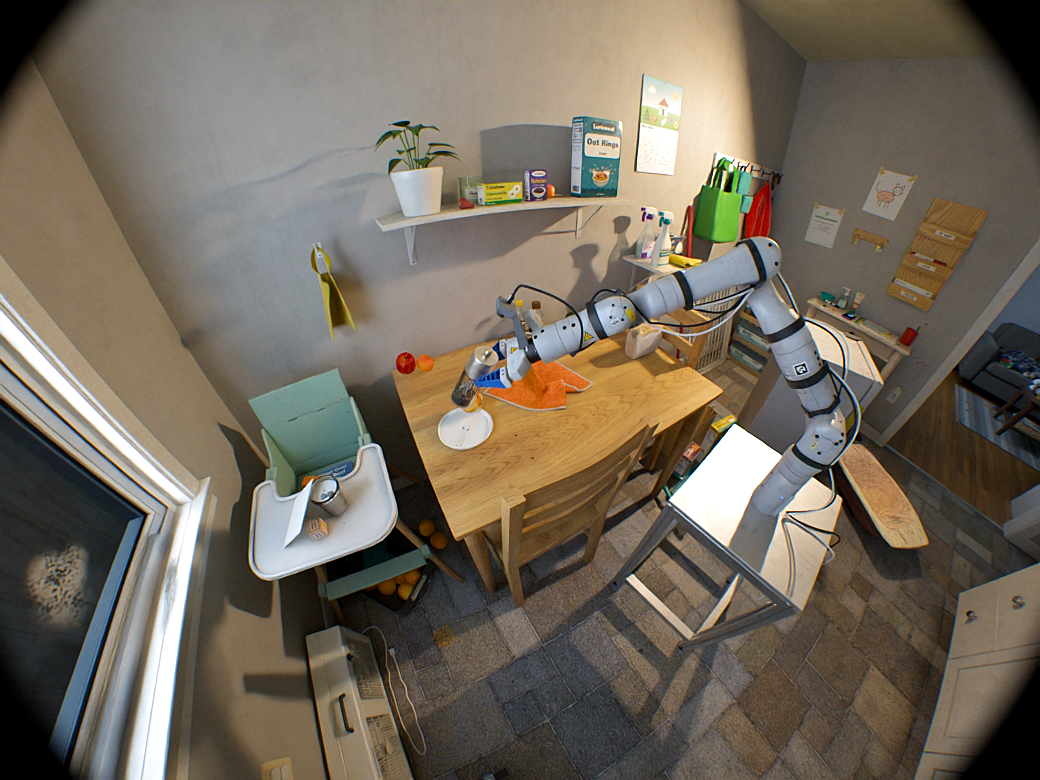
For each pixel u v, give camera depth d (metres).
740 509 0.701
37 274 0.283
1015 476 1.170
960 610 0.680
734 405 2.053
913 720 0.535
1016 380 1.568
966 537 0.980
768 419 1.355
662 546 1.325
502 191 0.861
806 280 1.861
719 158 1.353
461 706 0.845
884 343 1.307
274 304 0.856
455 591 1.207
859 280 1.508
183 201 0.558
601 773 0.655
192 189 0.557
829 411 0.510
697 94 1.080
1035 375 1.460
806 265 1.822
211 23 0.375
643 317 0.579
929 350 1.213
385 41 0.581
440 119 0.785
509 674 0.941
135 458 0.463
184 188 0.544
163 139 0.456
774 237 1.971
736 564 0.616
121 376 0.462
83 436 0.365
